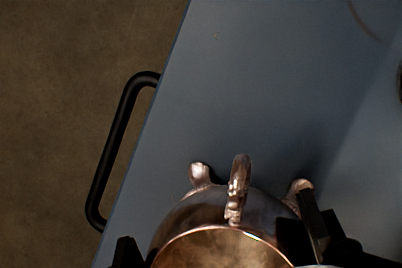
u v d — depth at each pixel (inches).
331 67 9.85
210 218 8.40
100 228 15.22
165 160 11.32
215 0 9.96
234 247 11.02
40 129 54.17
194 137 10.98
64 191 55.98
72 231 57.45
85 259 58.28
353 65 9.75
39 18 50.15
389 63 9.58
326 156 10.44
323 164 10.51
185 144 11.08
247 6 9.85
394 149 10.07
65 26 49.79
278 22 9.81
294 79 10.09
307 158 10.54
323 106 10.13
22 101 53.59
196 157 11.12
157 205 11.73
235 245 11.01
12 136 55.27
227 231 10.93
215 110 10.68
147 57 48.85
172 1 46.58
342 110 10.06
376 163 10.24
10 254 60.64
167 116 10.97
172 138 11.11
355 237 10.85
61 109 52.82
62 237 58.04
